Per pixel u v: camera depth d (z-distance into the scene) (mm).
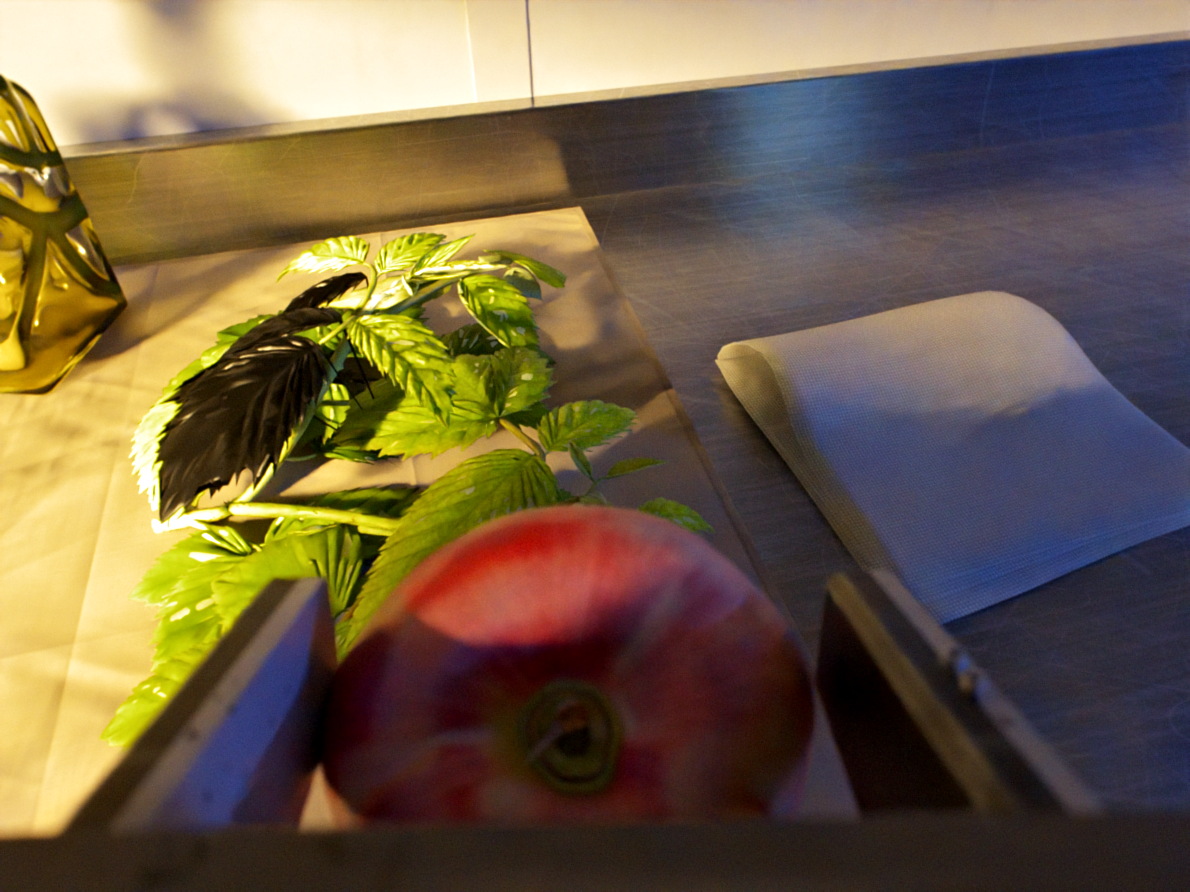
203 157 465
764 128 538
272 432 292
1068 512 334
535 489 288
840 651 111
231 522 338
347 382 372
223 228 494
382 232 507
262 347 318
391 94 487
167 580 312
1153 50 572
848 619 107
